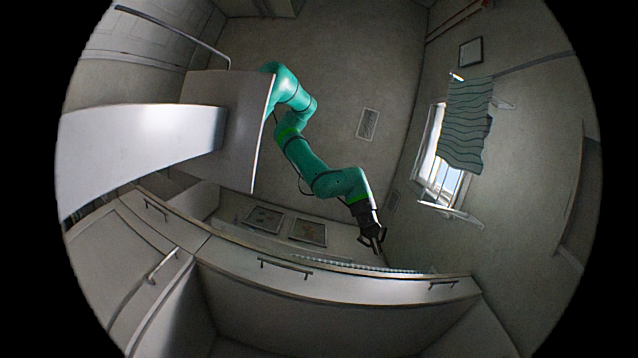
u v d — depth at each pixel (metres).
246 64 1.798
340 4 1.624
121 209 0.345
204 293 0.440
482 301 0.453
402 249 1.445
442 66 1.355
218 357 0.385
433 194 1.301
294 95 0.668
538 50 0.256
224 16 1.513
